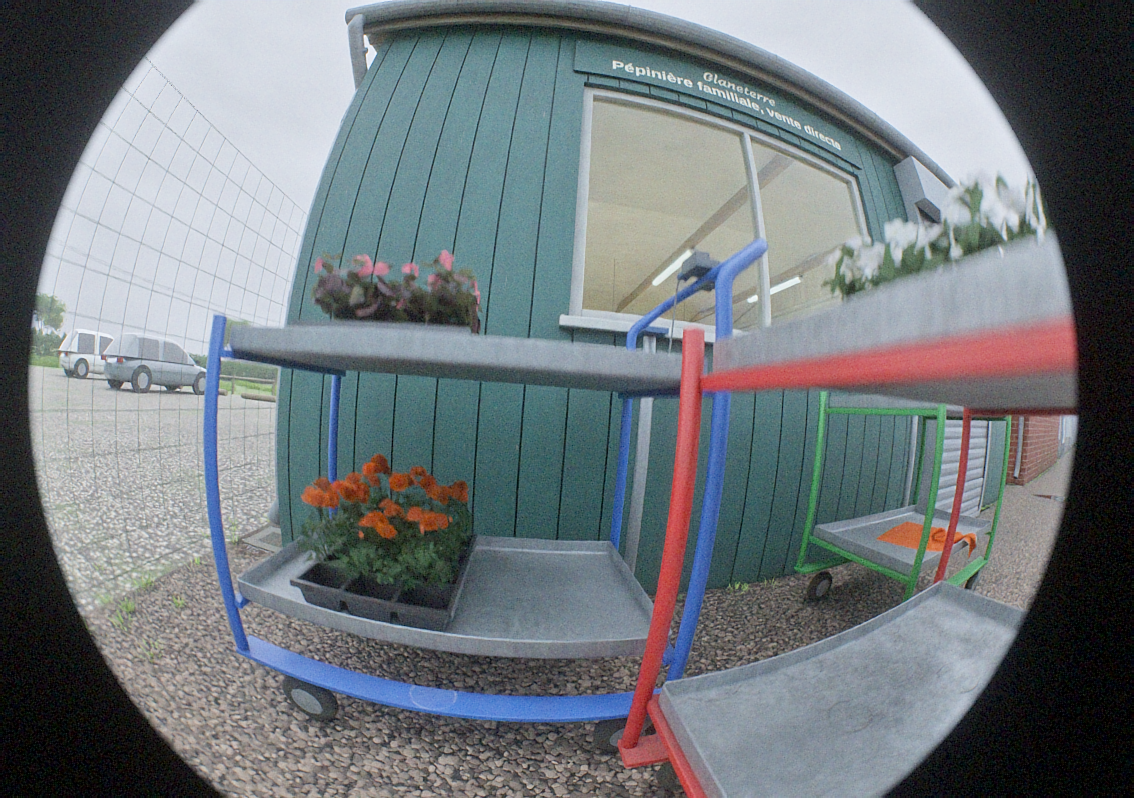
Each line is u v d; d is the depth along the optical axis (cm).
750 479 127.0
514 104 124.2
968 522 76.2
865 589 100.5
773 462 128.2
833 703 28.3
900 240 23.0
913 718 17.0
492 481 118.9
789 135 136.7
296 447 112.8
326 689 45.4
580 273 126.8
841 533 100.2
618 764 45.1
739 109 132.6
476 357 49.4
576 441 121.7
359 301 52.5
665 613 38.9
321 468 113.5
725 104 131.9
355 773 33.3
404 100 120.3
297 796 22.0
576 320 119.5
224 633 55.7
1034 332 5.4
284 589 51.8
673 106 133.9
